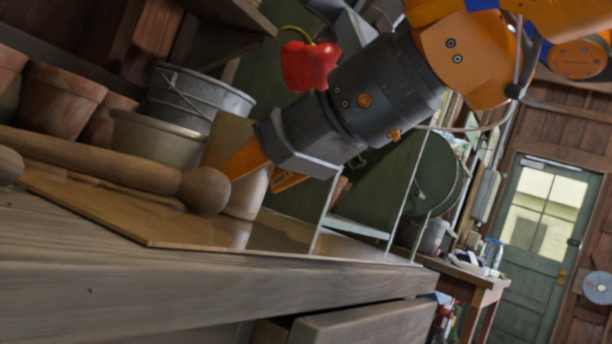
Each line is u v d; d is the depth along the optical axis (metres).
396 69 0.436
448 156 1.861
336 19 0.513
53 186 0.332
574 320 4.894
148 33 1.097
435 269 2.219
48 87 0.670
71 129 0.703
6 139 0.368
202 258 0.288
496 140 4.788
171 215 0.389
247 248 0.356
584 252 4.882
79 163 0.393
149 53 1.114
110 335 0.222
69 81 0.673
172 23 1.146
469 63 0.433
